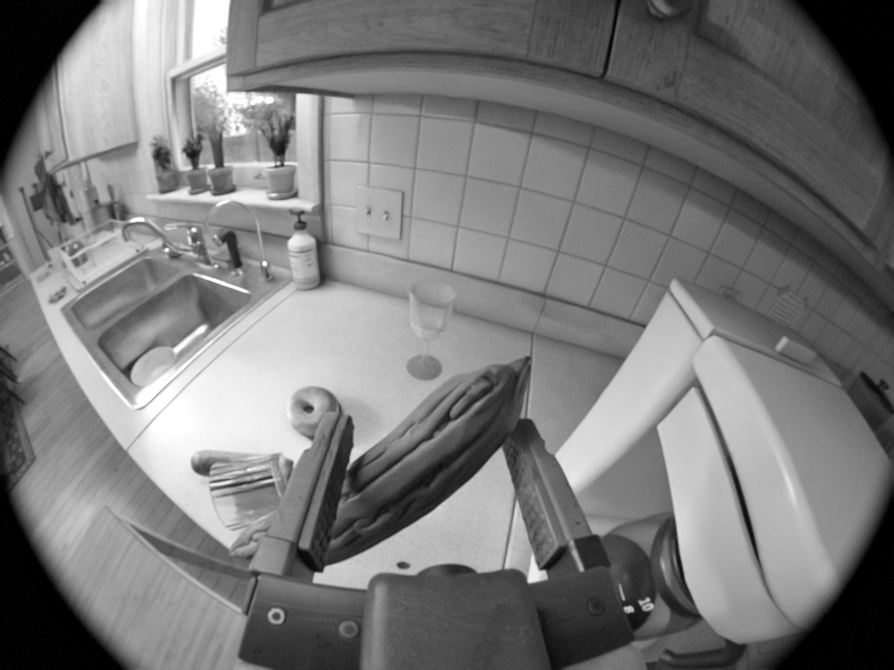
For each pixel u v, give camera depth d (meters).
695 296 0.166
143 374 0.548
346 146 0.537
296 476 0.072
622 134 0.393
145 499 0.757
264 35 0.168
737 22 0.078
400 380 0.509
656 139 0.310
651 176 0.417
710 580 0.069
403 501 0.088
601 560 0.053
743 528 0.068
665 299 0.196
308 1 0.146
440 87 0.345
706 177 0.376
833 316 0.366
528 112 0.422
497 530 0.320
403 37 0.162
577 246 0.540
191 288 0.706
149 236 0.898
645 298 0.554
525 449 0.095
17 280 1.380
